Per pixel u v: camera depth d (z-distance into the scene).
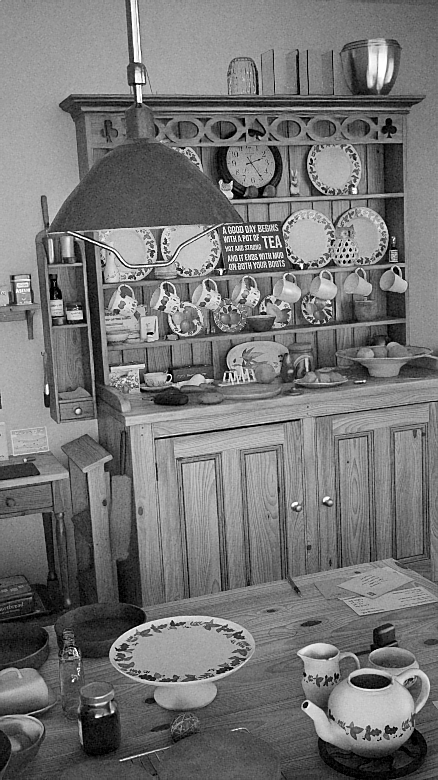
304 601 2.123
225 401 3.413
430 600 2.090
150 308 3.772
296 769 1.464
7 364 3.625
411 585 2.184
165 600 3.403
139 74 1.494
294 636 1.944
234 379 3.793
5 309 3.443
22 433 3.681
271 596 2.163
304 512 3.561
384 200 4.091
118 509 3.315
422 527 3.787
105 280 3.563
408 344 4.065
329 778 1.435
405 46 4.049
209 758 1.411
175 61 3.690
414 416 3.680
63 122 3.566
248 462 3.454
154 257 3.705
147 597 3.373
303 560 3.592
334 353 4.113
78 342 3.702
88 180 1.470
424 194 4.194
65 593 3.447
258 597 2.161
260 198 3.711
